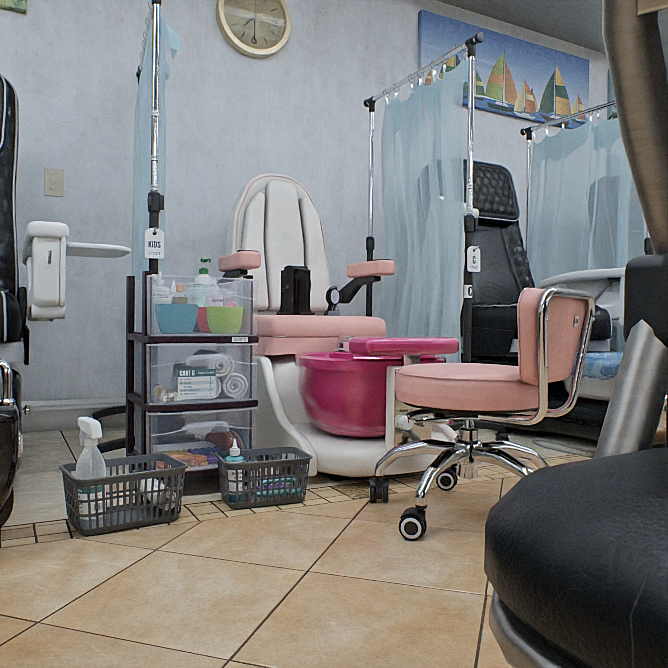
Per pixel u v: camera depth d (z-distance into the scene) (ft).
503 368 5.181
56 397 9.136
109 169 9.397
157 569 4.156
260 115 10.498
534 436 9.171
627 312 0.952
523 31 13.200
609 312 9.943
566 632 0.480
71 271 9.188
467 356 8.245
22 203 8.858
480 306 9.884
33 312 5.776
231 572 4.127
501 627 0.571
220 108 10.173
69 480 4.876
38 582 3.914
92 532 4.751
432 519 5.288
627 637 0.431
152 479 4.985
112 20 9.354
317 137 11.004
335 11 11.104
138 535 4.799
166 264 9.835
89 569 4.134
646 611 0.422
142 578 4.008
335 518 5.288
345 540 4.761
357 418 6.378
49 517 5.187
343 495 5.981
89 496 4.706
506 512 0.600
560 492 0.581
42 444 8.123
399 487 6.308
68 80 9.094
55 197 9.058
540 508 0.554
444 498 5.920
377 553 4.502
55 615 3.485
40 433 8.885
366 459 6.248
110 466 5.346
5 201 7.240
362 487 6.275
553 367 4.849
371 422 6.397
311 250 9.299
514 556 0.539
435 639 3.287
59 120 9.053
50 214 9.034
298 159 10.845
